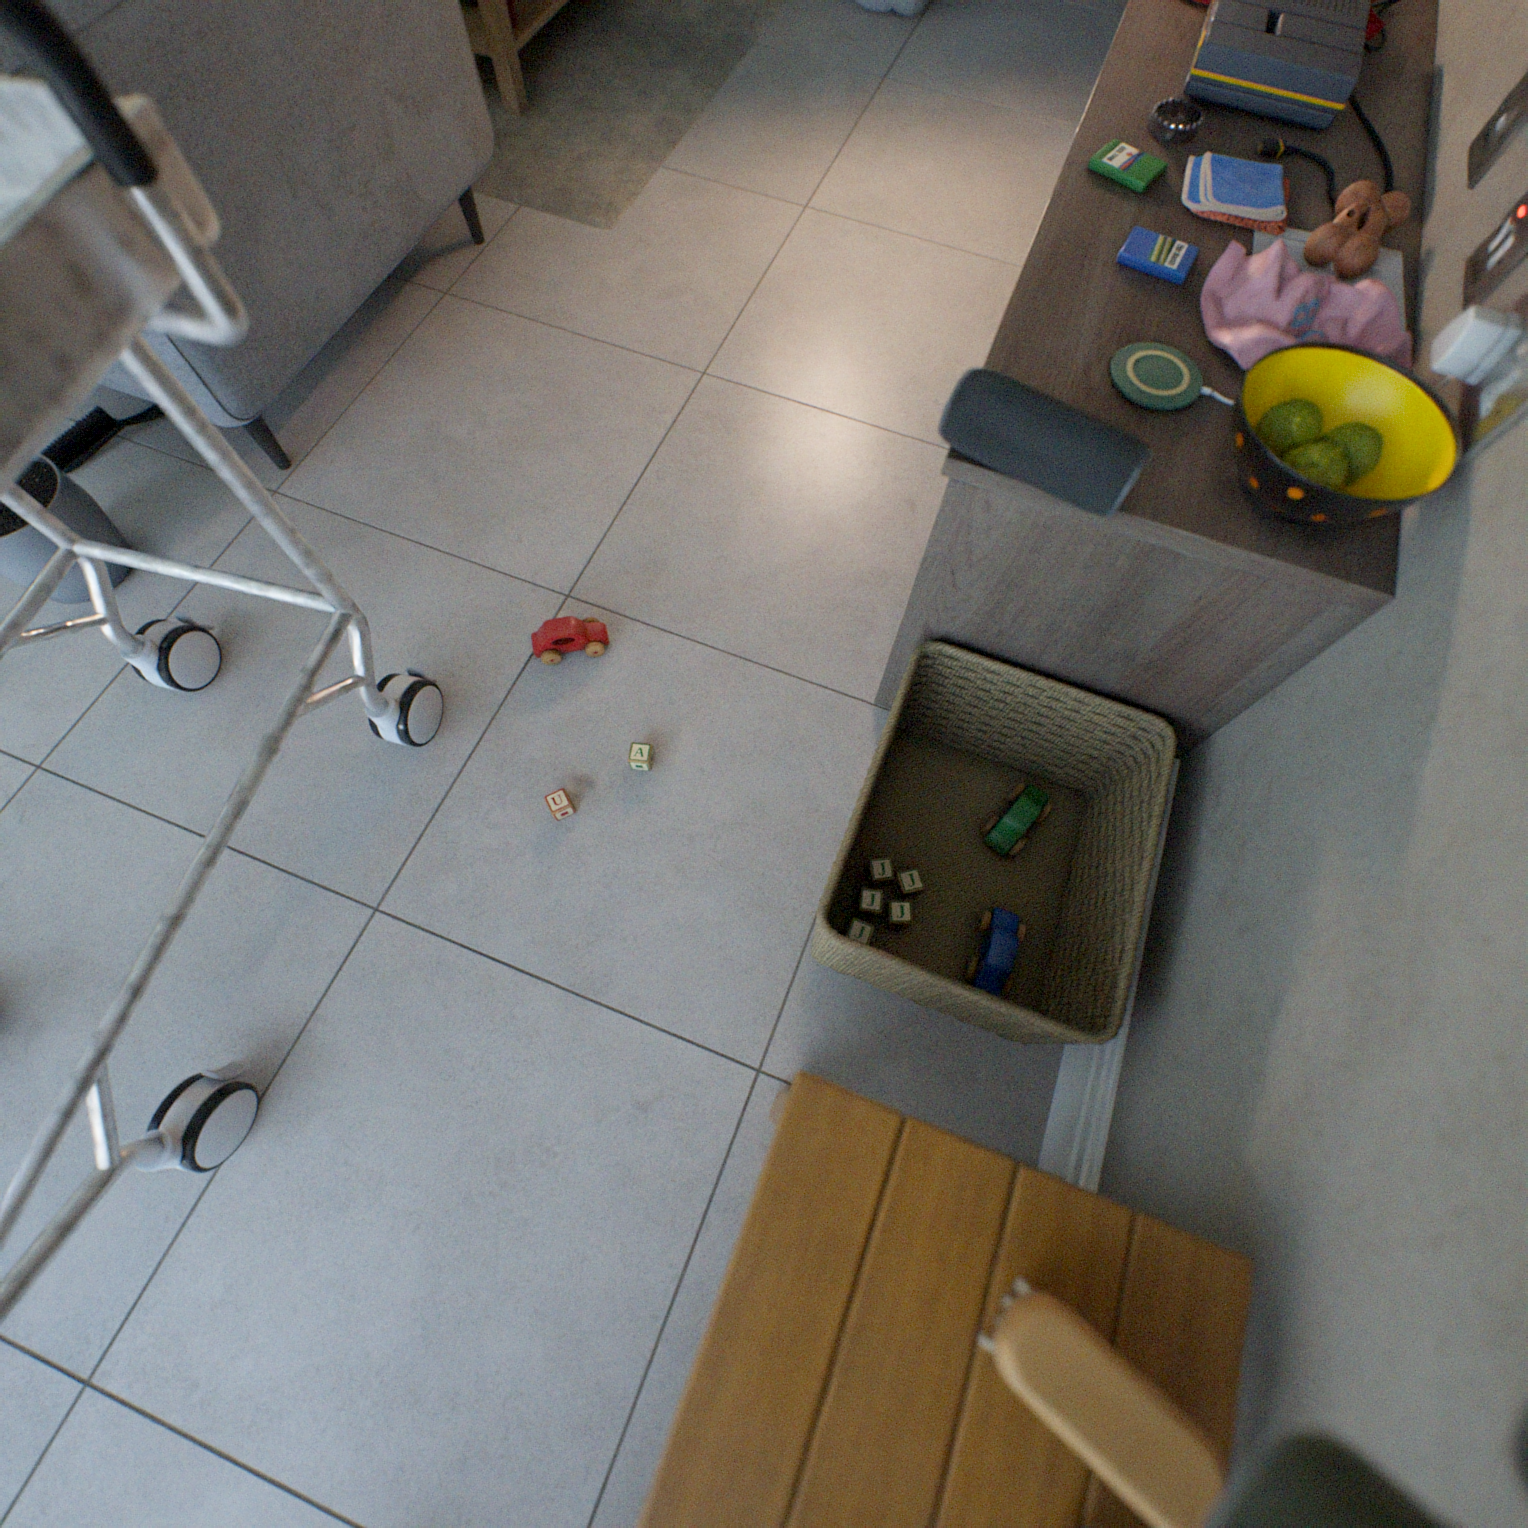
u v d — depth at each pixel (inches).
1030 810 42.69
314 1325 34.57
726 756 46.37
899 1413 19.42
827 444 56.65
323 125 44.96
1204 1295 20.65
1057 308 33.05
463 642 48.93
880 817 44.85
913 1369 19.79
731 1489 18.72
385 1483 32.48
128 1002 29.57
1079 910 40.35
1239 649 32.49
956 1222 21.14
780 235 66.02
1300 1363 19.48
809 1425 19.28
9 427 18.07
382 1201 36.57
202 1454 32.66
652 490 54.38
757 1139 38.15
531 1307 35.10
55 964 40.35
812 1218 21.06
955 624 38.14
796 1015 40.56
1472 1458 14.81
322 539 51.76
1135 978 36.44
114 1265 35.22
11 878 42.06
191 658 45.00
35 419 18.57
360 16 44.75
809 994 41.01
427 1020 39.86
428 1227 36.21
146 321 20.85
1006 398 26.84
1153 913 37.40
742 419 57.37
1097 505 27.07
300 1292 35.04
